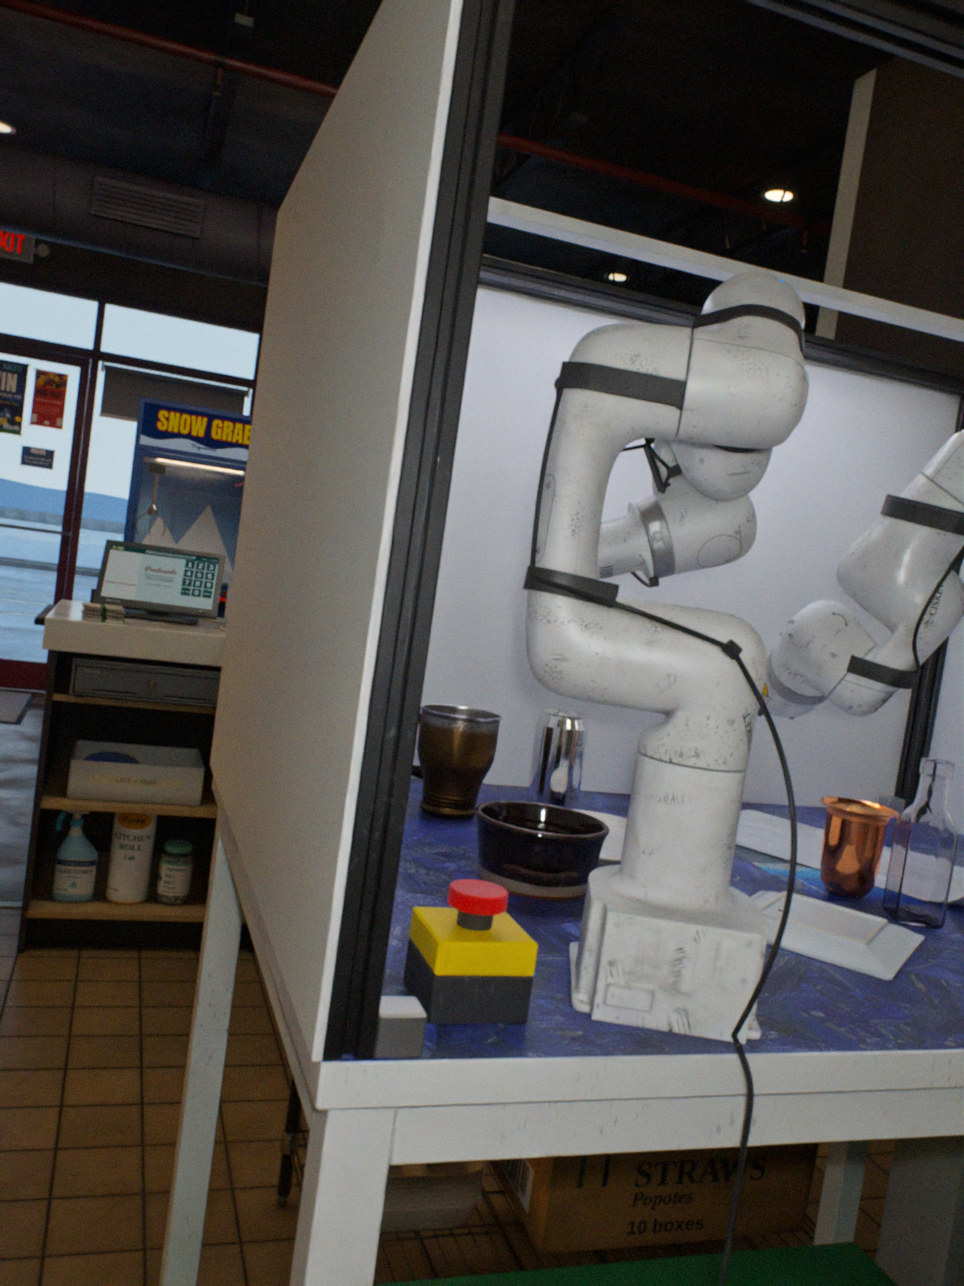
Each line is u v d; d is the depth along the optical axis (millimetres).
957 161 3356
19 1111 2149
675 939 715
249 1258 1806
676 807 751
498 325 1409
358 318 726
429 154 582
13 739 5542
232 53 3720
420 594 601
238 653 1183
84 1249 1772
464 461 1413
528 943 698
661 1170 1754
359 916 610
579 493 756
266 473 1122
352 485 682
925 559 1027
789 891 655
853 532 1617
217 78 3695
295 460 933
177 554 3223
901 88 3657
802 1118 736
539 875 960
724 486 913
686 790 749
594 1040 691
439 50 587
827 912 1013
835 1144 1699
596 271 6641
